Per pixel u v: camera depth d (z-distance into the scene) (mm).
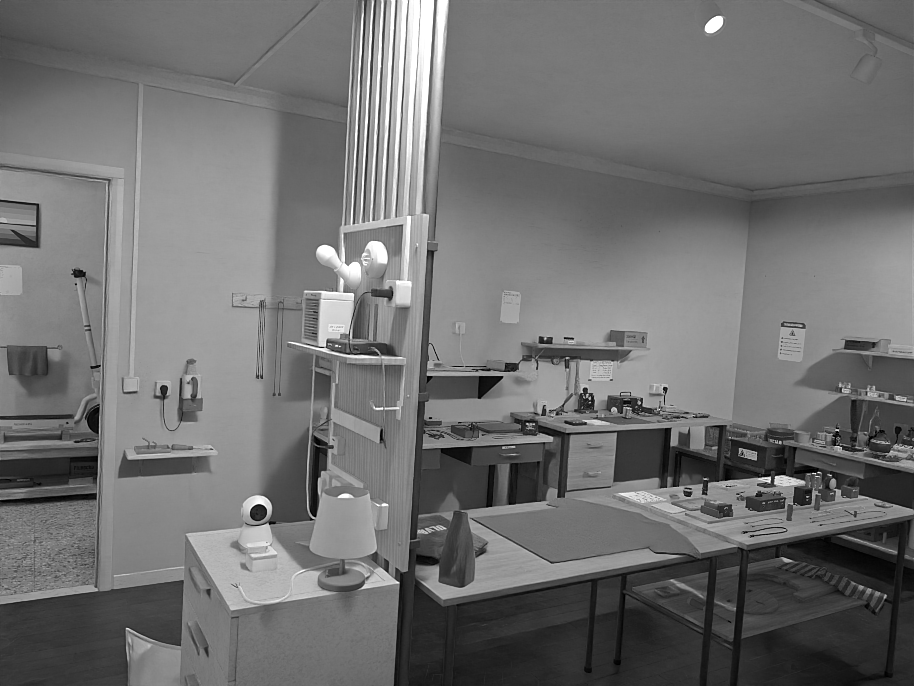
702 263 5642
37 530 4434
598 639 3432
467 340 4605
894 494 4848
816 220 5371
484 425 4385
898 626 3800
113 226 3507
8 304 5105
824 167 4772
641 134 4198
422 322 1891
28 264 5145
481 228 4586
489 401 4732
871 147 4167
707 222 5630
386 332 2040
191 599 2106
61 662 2928
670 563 2381
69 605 3444
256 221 3865
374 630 1901
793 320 5516
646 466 5522
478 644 3307
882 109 3434
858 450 4658
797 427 5469
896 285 4864
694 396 5727
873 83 3078
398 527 1949
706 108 3597
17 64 3262
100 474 3624
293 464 4088
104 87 3446
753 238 5837
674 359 5576
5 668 2858
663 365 5521
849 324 5138
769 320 5695
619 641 3192
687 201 5499
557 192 4866
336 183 4073
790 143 4192
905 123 3642
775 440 5184
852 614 3920
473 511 2773
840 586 3255
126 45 3188
